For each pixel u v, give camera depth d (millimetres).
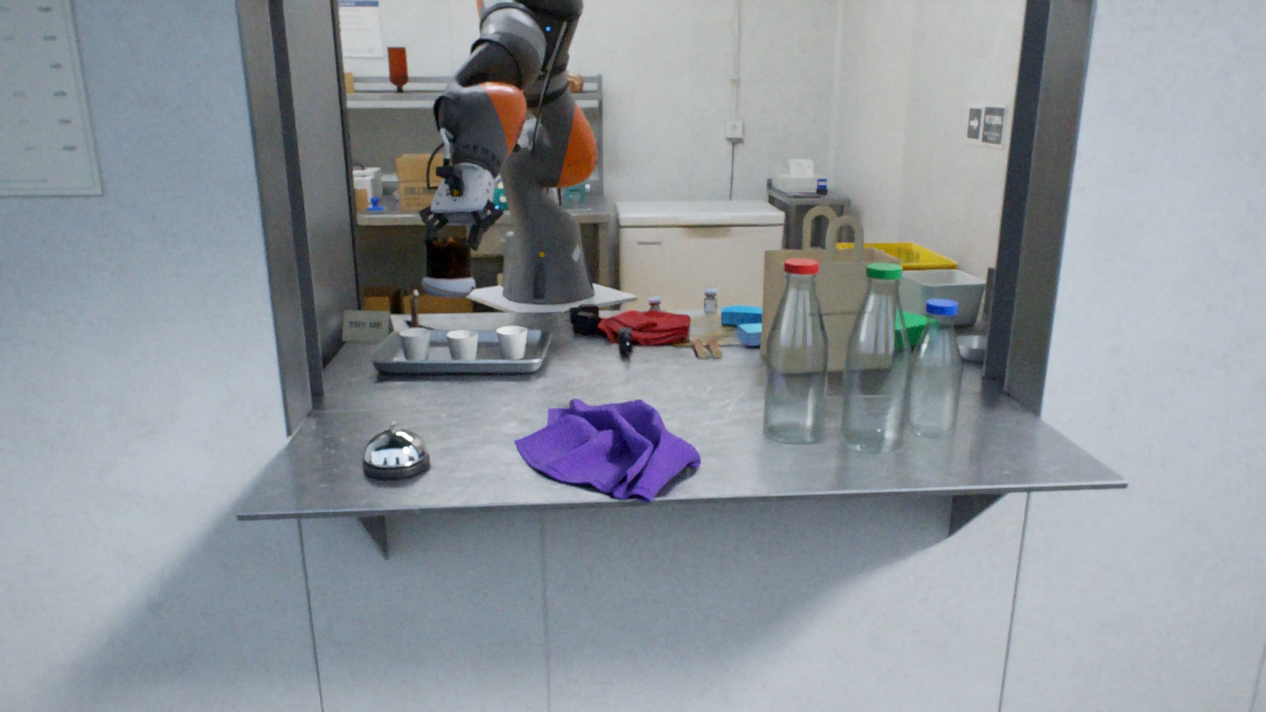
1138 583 1481
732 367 1602
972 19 3184
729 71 4674
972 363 1626
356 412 1383
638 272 4305
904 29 3818
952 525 1406
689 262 4312
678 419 1356
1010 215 1474
